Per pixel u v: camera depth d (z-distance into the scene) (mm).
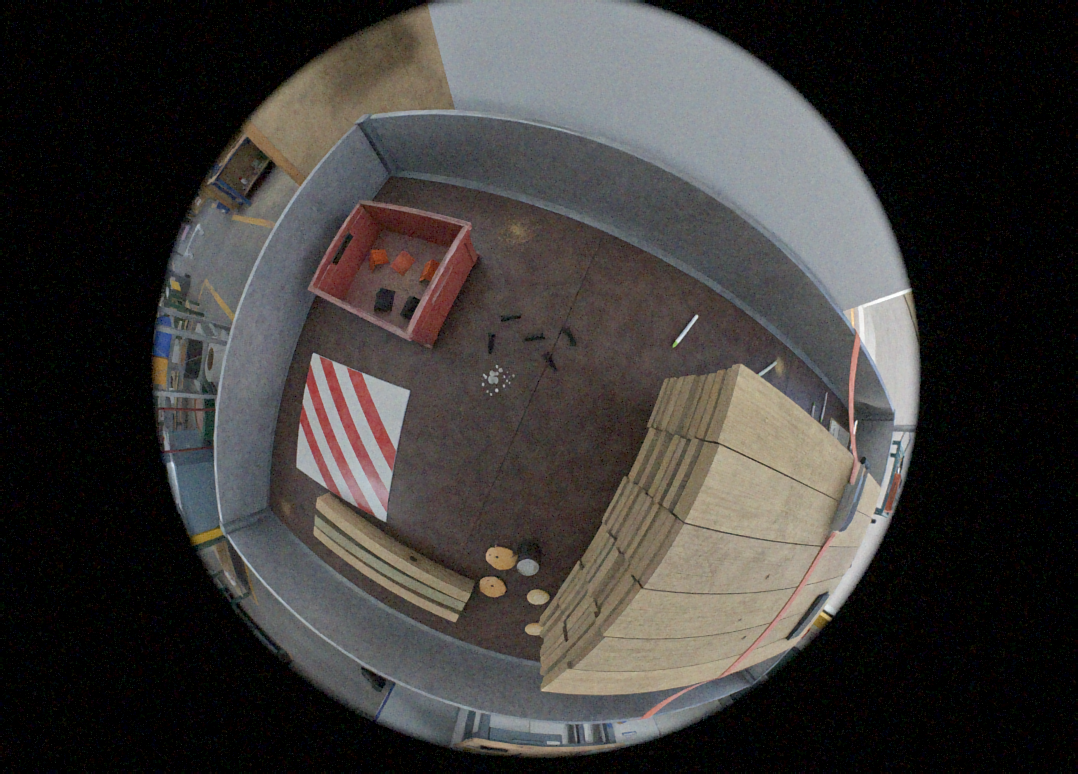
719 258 605
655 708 311
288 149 562
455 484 671
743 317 707
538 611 635
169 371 511
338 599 532
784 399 332
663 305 708
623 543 446
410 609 630
